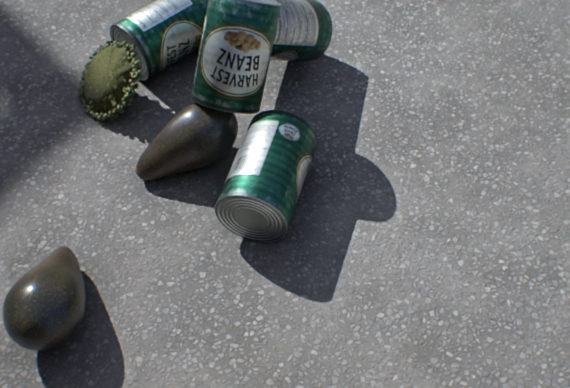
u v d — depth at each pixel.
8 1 1.044
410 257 0.764
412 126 0.872
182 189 0.830
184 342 0.718
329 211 0.804
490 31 0.965
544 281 0.741
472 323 0.717
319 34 0.897
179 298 0.747
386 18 0.989
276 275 0.758
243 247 0.780
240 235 0.781
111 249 0.786
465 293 0.737
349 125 0.877
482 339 0.706
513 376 0.683
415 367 0.692
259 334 0.719
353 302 0.736
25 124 0.900
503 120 0.871
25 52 0.978
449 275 0.750
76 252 0.786
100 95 0.893
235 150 0.861
